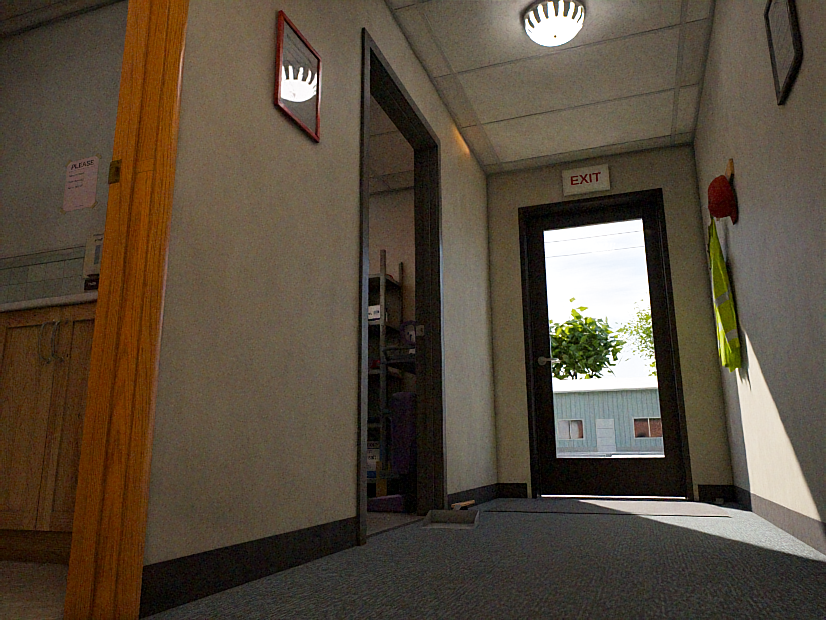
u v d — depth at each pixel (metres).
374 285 4.839
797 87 1.792
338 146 2.351
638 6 3.035
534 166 4.742
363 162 2.533
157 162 1.412
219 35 1.691
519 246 4.678
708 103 3.521
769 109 2.140
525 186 4.759
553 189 4.678
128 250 1.378
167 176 1.431
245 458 1.643
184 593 1.386
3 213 2.940
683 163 4.390
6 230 2.908
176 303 1.444
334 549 2.053
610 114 4.014
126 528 1.241
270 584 1.582
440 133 3.721
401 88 3.063
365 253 2.473
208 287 1.558
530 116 4.021
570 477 4.366
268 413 1.762
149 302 1.351
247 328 1.701
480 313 4.309
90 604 1.214
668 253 4.296
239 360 1.654
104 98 2.863
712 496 3.906
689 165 4.373
